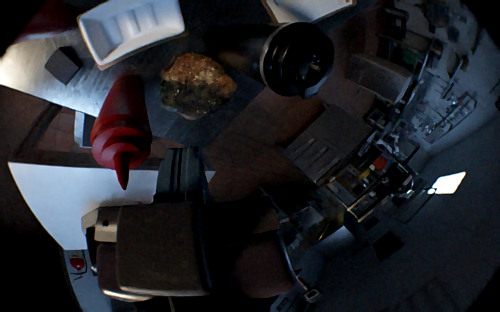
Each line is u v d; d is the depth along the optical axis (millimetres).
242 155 2095
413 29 1030
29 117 324
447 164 2054
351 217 6683
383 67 1353
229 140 1740
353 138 1797
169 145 1335
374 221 3973
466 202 818
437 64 1179
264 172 2881
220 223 66
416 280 707
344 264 2705
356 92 2539
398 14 896
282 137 2304
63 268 418
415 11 641
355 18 1097
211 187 2277
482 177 659
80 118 581
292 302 1706
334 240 3768
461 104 1153
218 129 360
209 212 69
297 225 3176
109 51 108
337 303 1369
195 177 90
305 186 6074
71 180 197
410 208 2503
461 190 1076
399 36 1204
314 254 3611
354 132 1803
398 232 2120
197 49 198
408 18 846
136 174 306
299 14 208
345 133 1864
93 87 143
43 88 77
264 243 61
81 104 145
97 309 352
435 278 487
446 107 1722
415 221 1873
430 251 912
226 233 63
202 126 328
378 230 3077
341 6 210
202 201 78
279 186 4062
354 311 953
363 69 1627
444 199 1435
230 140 1749
